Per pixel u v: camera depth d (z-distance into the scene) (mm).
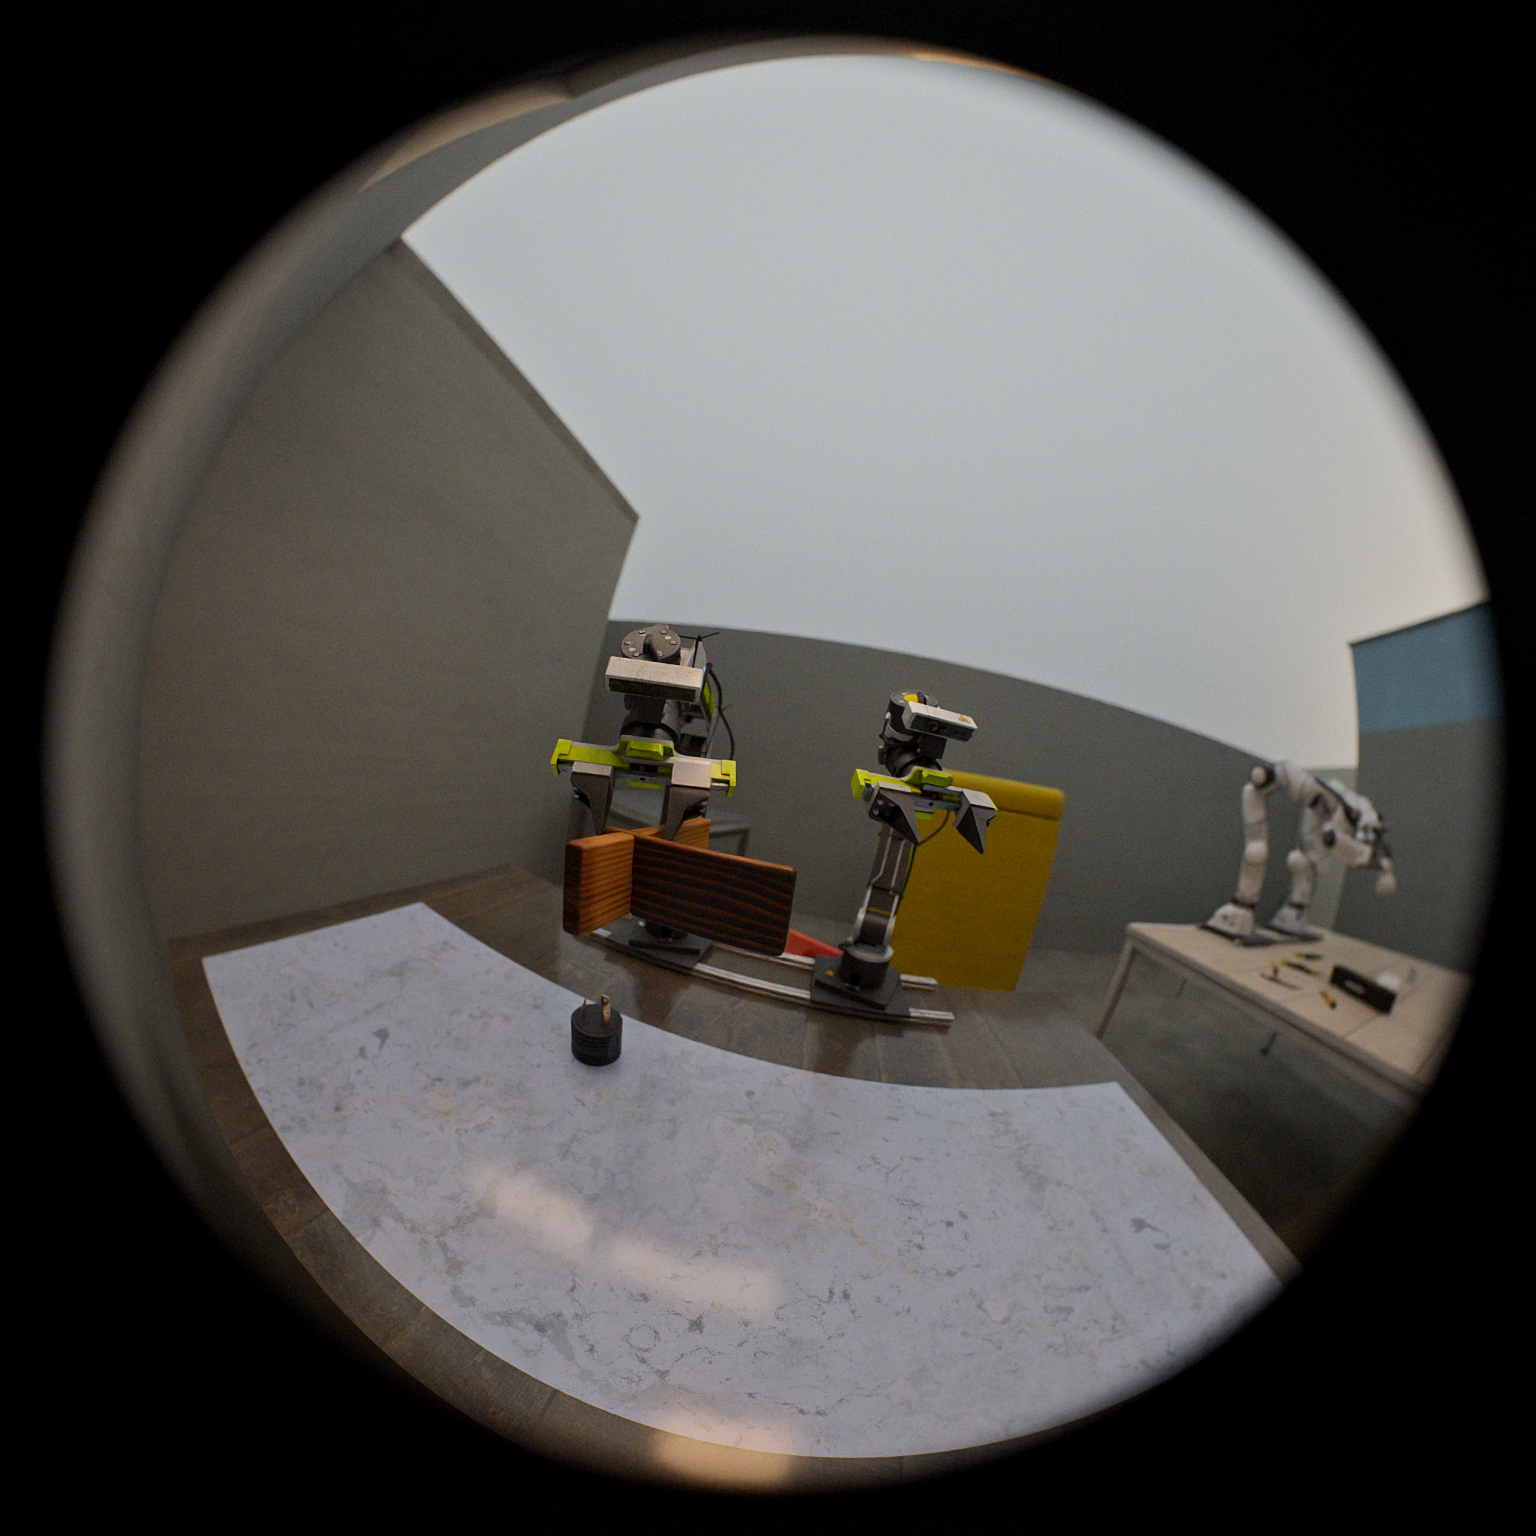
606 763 355
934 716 415
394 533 921
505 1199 153
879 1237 185
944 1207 212
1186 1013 1385
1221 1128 477
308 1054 159
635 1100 331
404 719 1206
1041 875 1402
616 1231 163
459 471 1086
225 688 432
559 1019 430
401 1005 313
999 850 1487
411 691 1217
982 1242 160
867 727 3034
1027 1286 97
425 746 1339
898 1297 118
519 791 2023
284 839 688
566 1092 309
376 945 390
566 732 2385
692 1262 149
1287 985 375
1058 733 2764
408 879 1281
